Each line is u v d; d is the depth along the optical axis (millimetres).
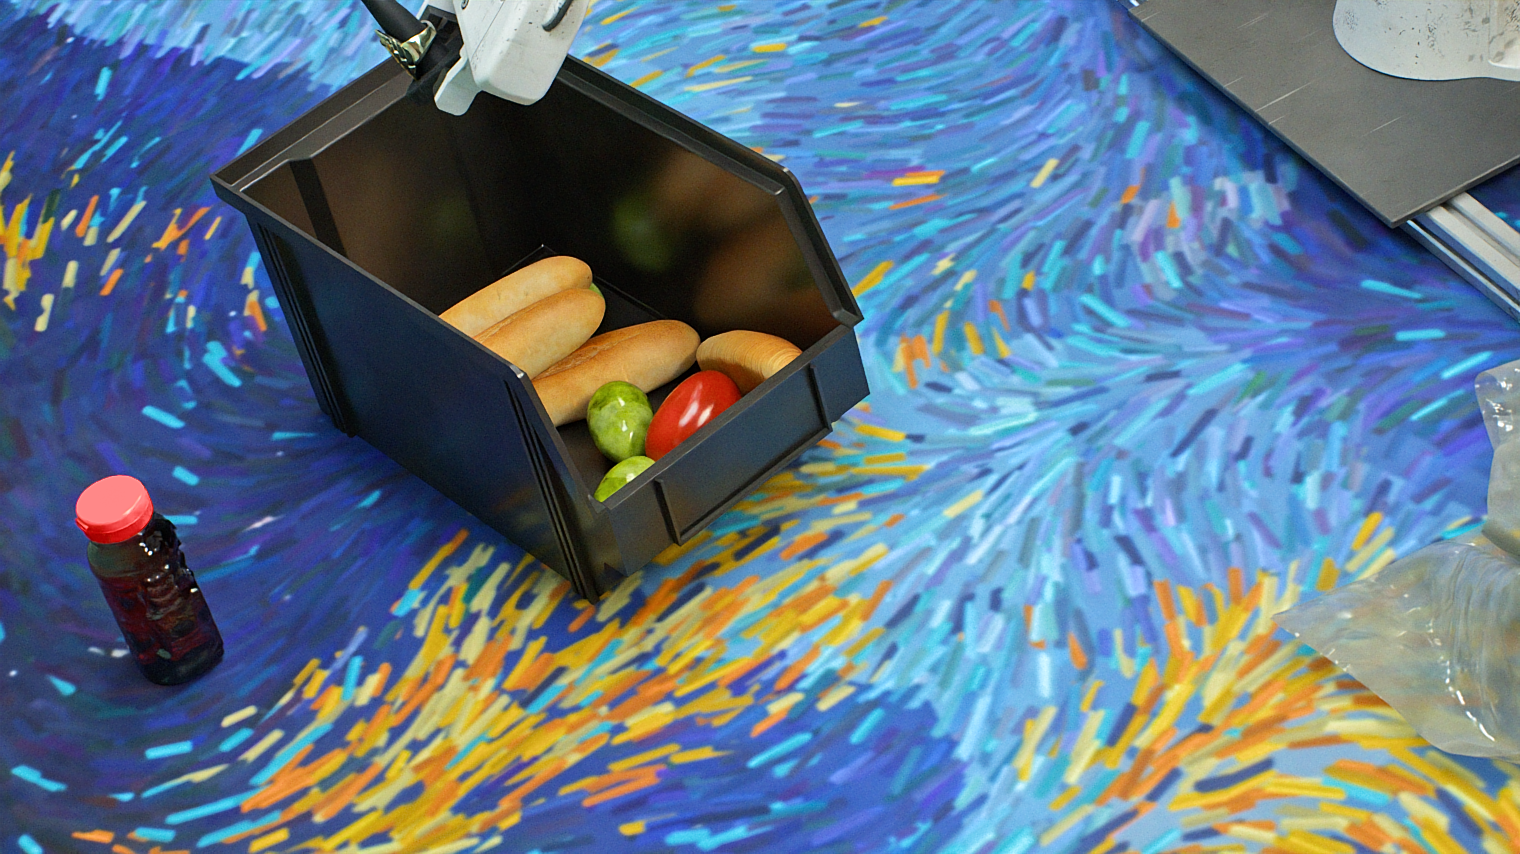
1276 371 2044
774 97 2354
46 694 2060
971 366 2105
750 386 2051
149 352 2288
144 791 1982
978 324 2133
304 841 1926
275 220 2040
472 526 2092
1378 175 2100
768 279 2046
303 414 2206
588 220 2193
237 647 2056
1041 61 2320
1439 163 2097
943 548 1992
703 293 2125
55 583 2134
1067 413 2056
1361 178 2102
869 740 1893
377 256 2168
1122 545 1964
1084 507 1993
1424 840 1760
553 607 2024
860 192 2256
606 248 2197
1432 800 1779
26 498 2202
